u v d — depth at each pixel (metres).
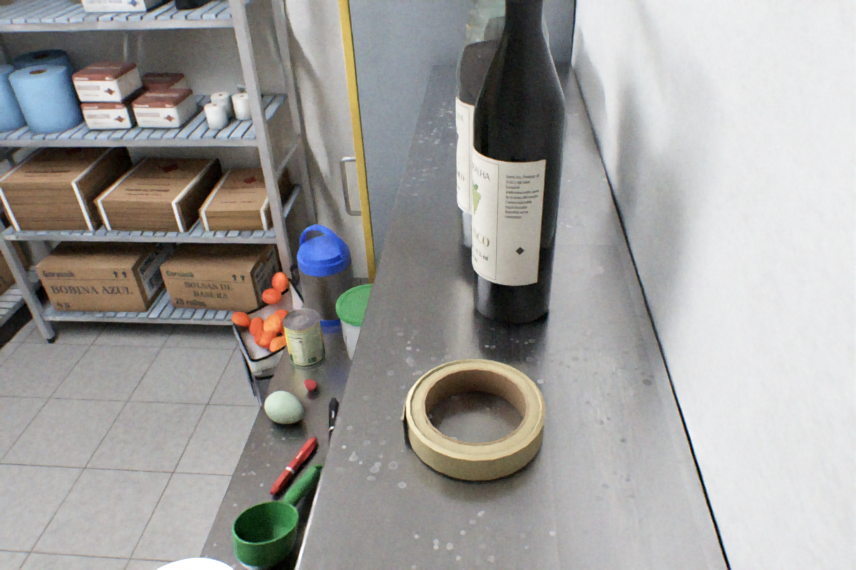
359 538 0.424
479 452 0.448
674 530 0.419
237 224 2.511
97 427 2.496
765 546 0.352
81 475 2.309
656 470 0.458
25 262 3.111
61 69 2.335
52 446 2.427
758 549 0.361
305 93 2.609
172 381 2.691
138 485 2.262
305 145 2.731
